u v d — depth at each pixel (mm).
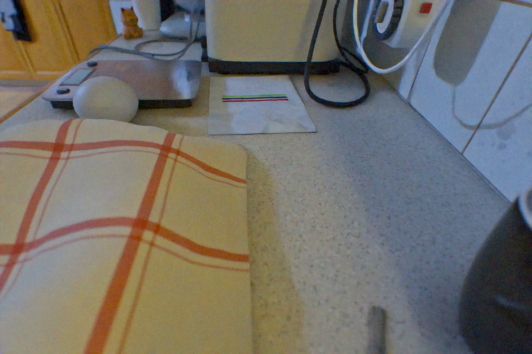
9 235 192
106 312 138
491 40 306
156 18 779
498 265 142
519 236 131
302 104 440
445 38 377
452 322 191
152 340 142
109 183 208
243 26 481
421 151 352
